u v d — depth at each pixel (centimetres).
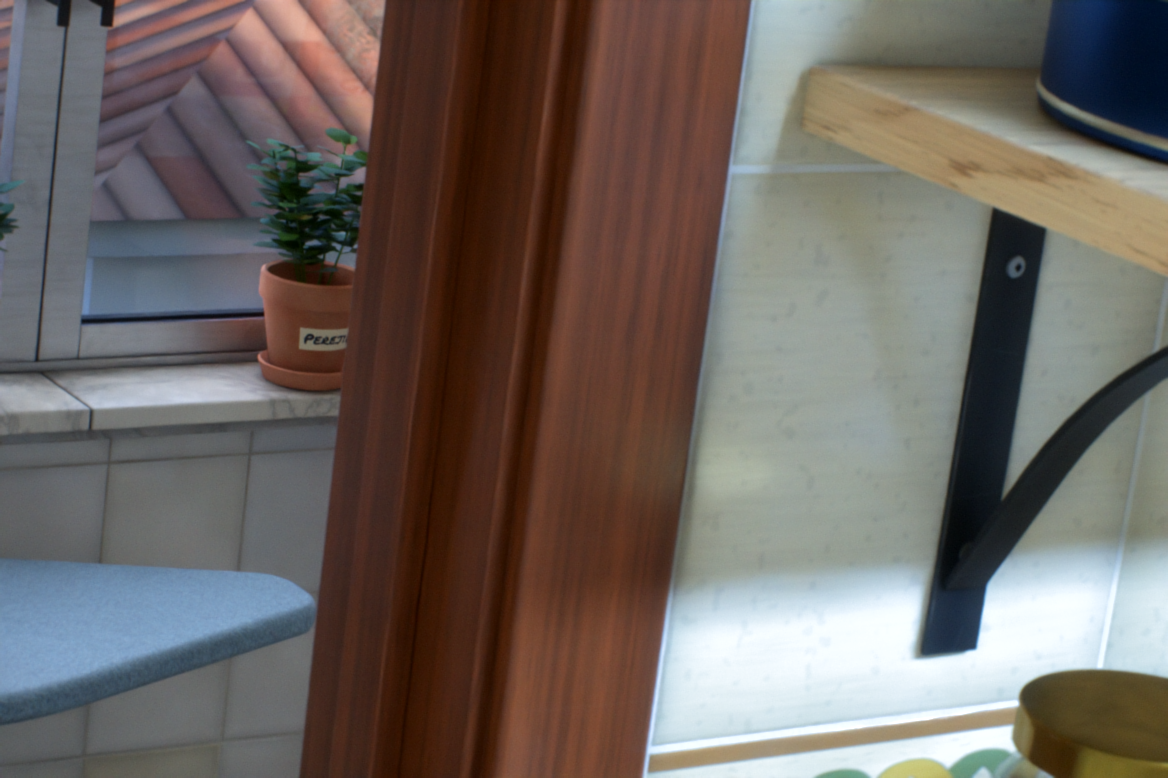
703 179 106.7
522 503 107.2
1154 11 99.8
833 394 113.9
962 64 112.6
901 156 105.1
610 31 103.1
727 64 105.8
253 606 300.2
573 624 109.2
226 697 336.1
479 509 108.2
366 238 113.4
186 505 326.9
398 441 109.9
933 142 103.8
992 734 122.8
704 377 110.8
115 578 302.6
